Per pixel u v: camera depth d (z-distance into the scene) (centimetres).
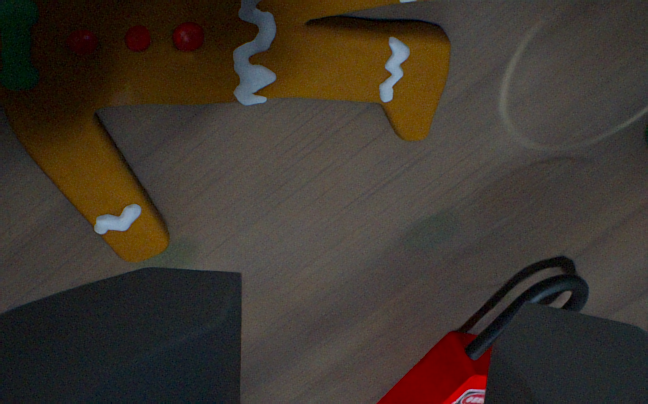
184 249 25.5
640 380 9.4
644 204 32.9
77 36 18.1
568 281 32.7
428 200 27.9
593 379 9.1
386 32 21.6
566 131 27.9
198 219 24.7
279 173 24.5
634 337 11.0
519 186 29.1
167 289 10.7
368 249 28.7
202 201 24.3
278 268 27.7
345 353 33.0
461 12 22.6
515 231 31.1
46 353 8.3
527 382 8.7
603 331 11.0
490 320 35.2
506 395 9.1
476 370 34.0
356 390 35.5
